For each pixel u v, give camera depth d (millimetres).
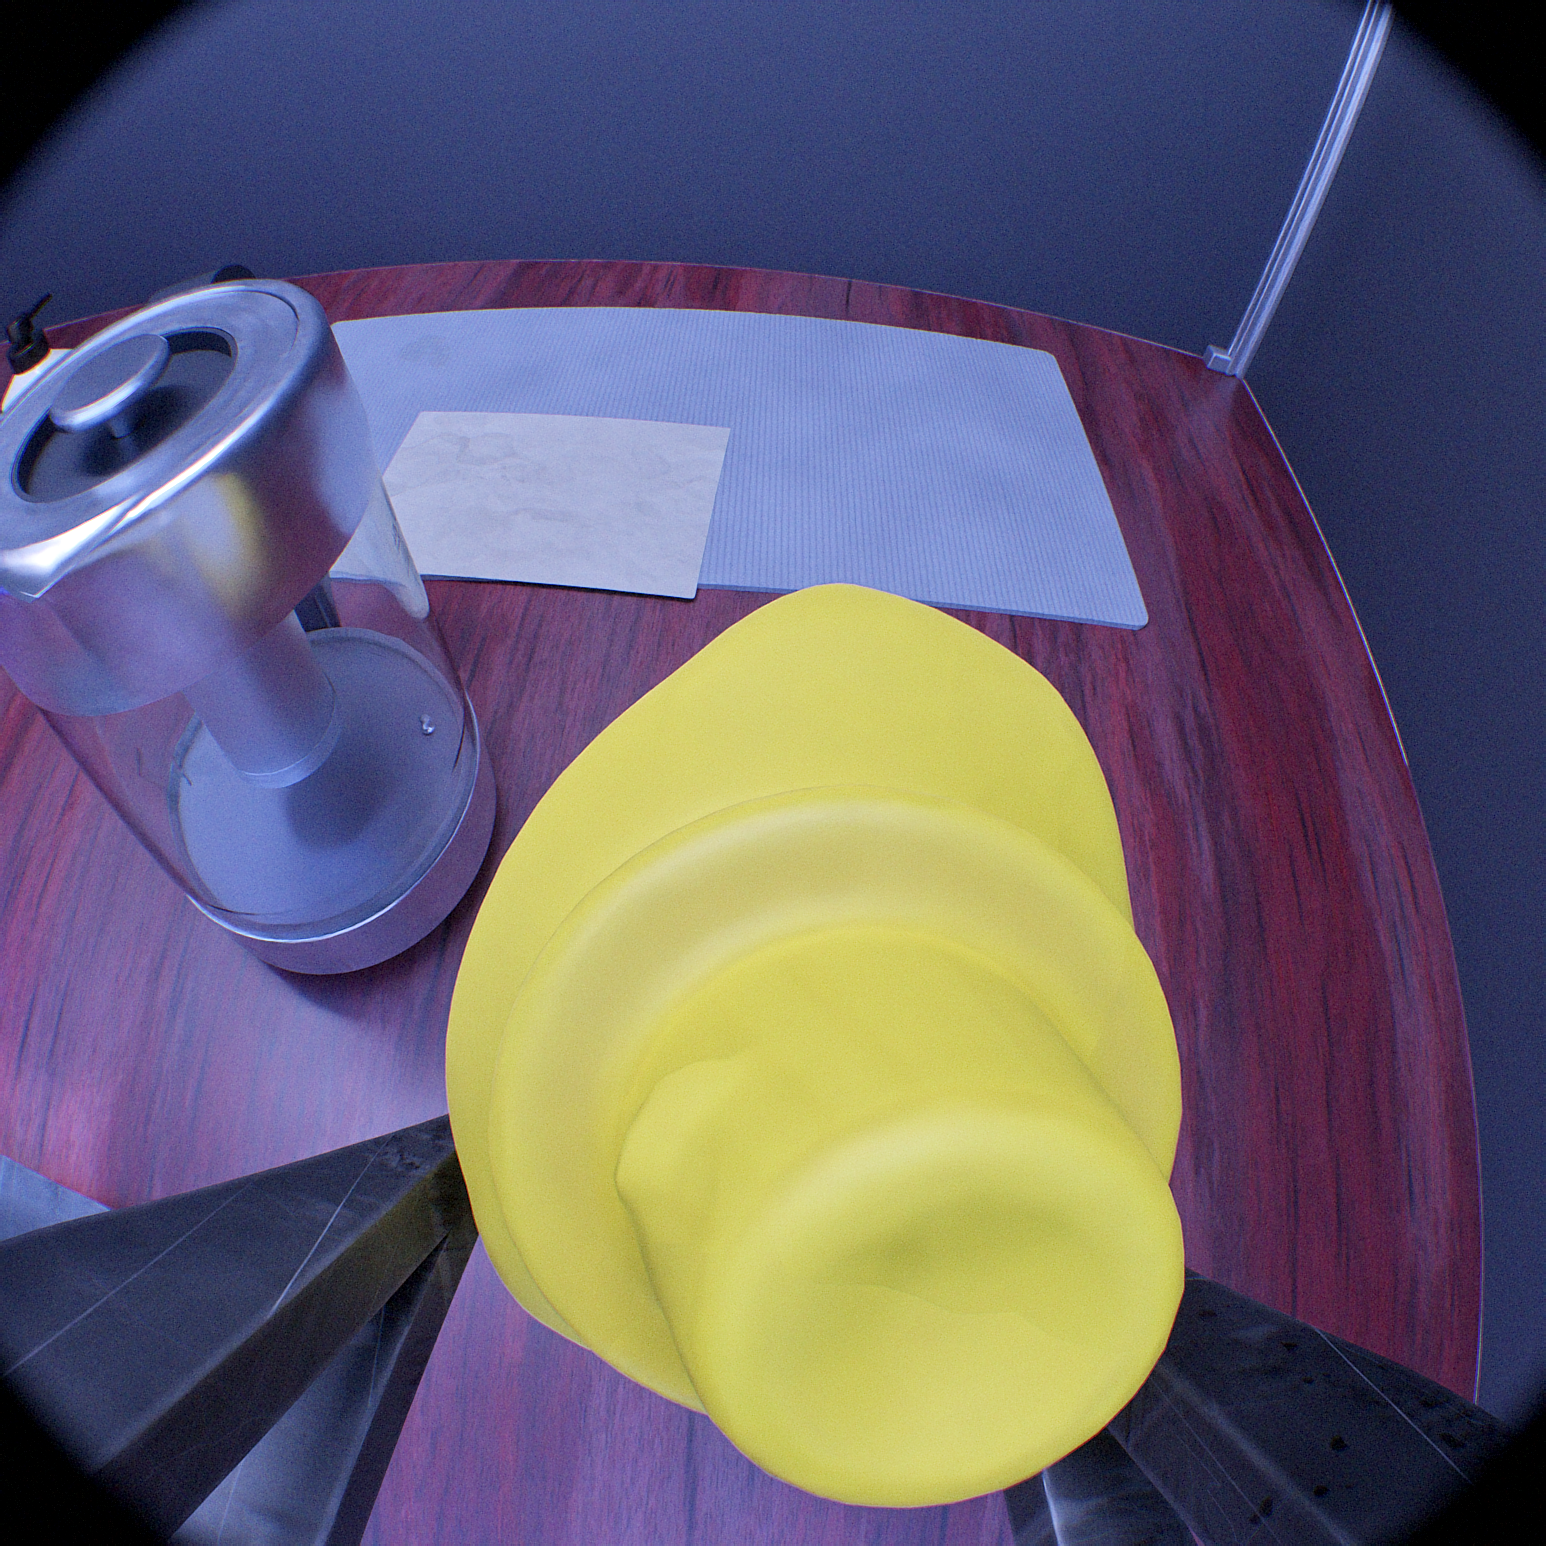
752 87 510
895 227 616
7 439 159
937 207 595
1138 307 649
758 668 72
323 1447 51
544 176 578
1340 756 457
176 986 326
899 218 608
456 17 436
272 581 183
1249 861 414
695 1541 239
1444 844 417
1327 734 464
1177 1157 334
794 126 540
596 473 499
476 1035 62
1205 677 473
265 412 161
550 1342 278
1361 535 513
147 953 331
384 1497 229
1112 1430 52
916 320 638
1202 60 430
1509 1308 266
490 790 358
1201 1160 334
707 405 543
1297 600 521
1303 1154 336
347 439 196
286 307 186
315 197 566
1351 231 469
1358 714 476
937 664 76
